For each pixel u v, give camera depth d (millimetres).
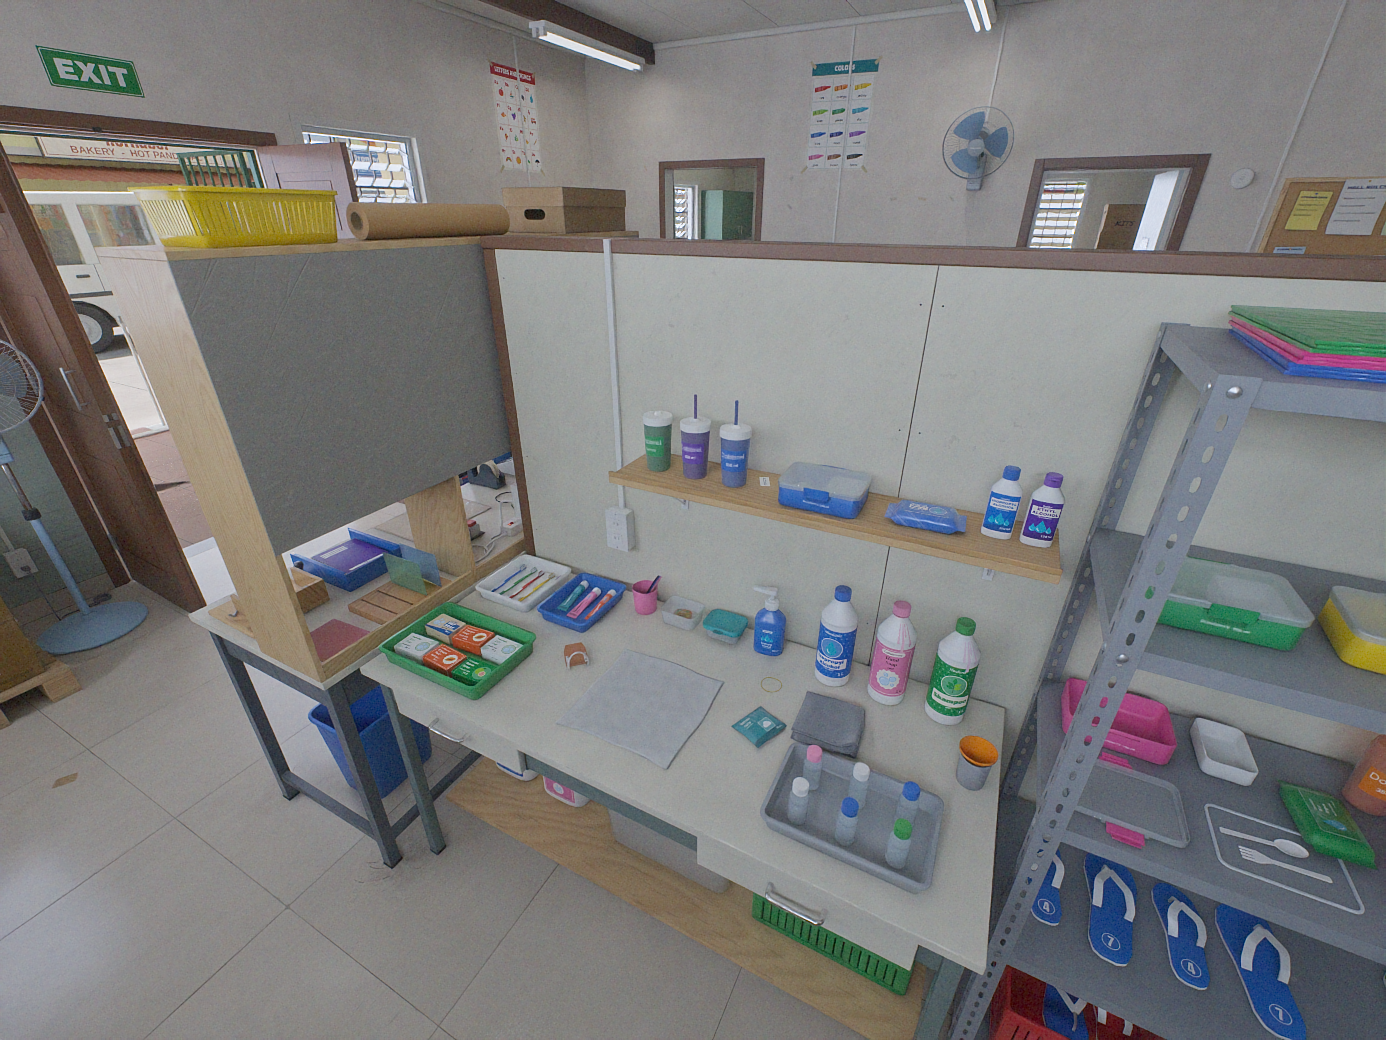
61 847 1849
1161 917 1197
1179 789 1046
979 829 1106
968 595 1329
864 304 1186
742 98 4831
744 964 1424
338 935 1626
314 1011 1472
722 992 1510
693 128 5097
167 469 4547
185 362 1124
